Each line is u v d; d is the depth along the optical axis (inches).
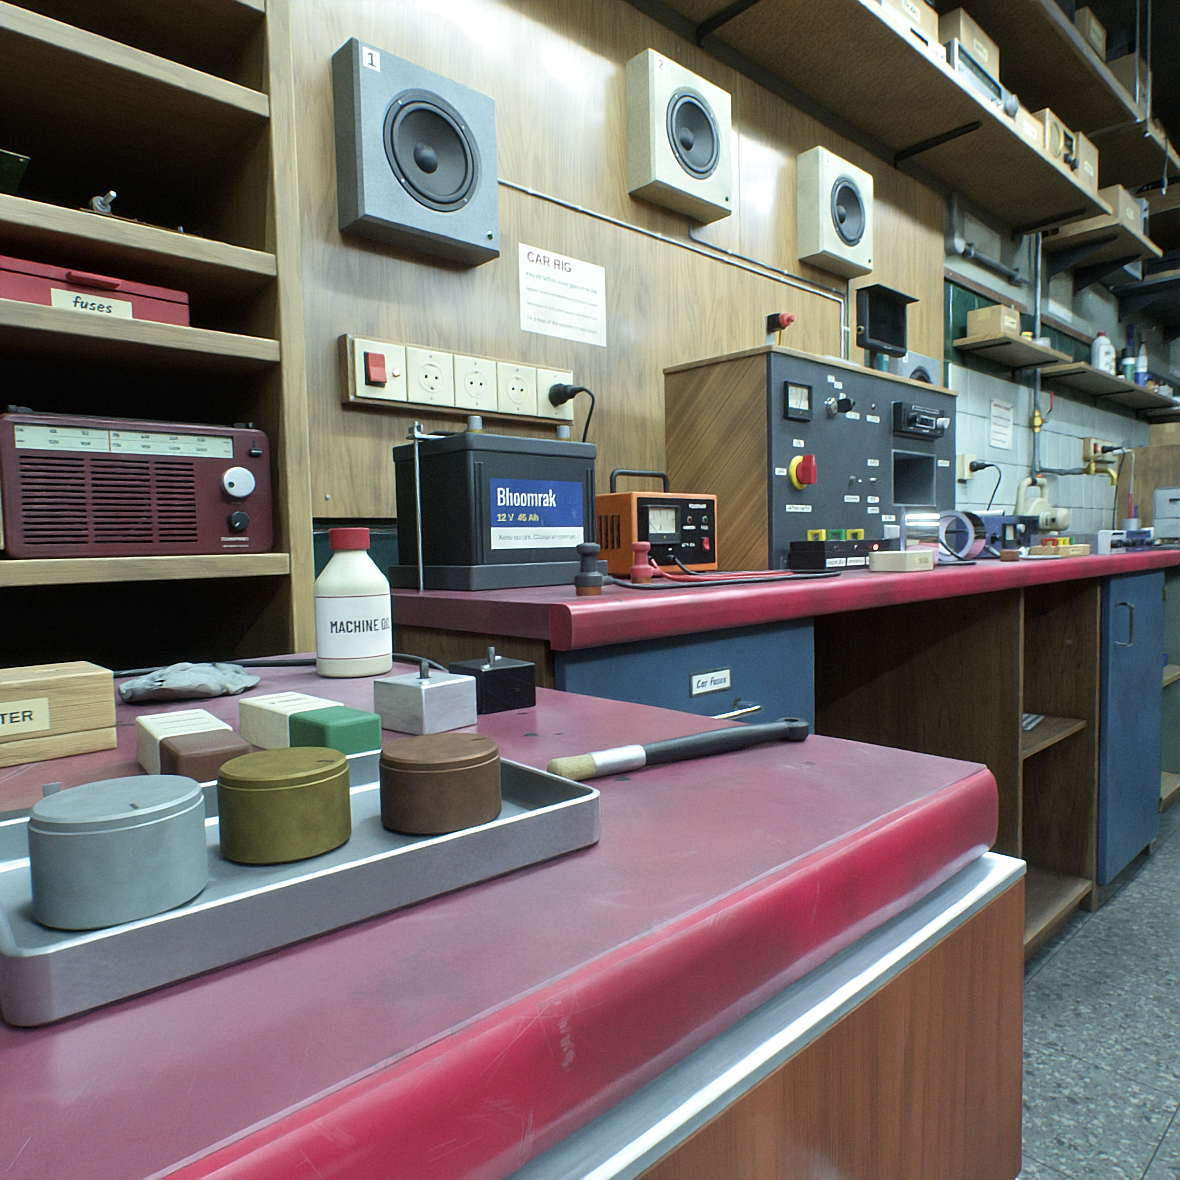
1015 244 120.37
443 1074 6.63
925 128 89.42
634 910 9.17
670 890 9.68
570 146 60.56
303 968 8.06
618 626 30.28
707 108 66.81
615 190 63.80
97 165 36.15
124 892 8.71
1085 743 77.11
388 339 50.92
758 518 54.53
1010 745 63.87
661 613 31.89
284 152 32.81
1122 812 80.34
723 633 36.72
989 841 14.08
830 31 71.92
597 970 7.95
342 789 10.95
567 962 8.06
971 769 14.39
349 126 46.89
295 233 33.21
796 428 55.22
